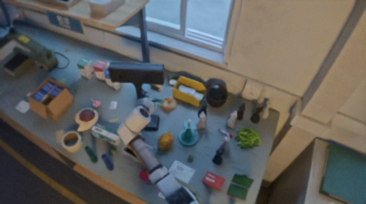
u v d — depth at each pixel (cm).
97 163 103.7
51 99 116.5
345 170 110.8
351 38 72.7
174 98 129.0
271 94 122.0
